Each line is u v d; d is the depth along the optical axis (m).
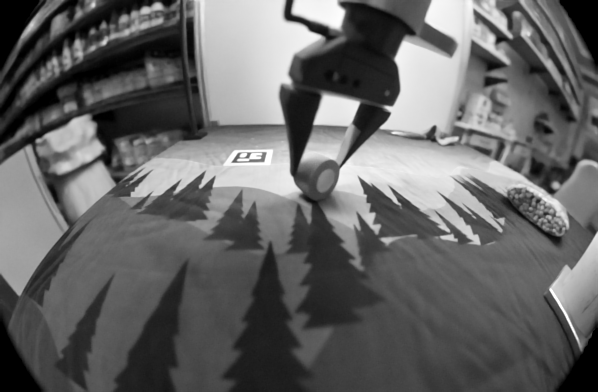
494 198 0.265
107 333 0.075
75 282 0.096
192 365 0.077
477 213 0.221
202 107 0.611
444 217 0.213
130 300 0.103
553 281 0.093
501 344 0.071
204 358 0.083
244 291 0.127
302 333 0.103
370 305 0.119
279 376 0.080
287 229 0.189
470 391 0.052
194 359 0.081
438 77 0.635
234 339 0.096
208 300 0.117
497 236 0.176
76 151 0.500
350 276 0.142
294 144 0.175
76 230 0.149
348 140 0.216
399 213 0.219
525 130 1.389
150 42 0.583
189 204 0.218
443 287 0.127
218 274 0.137
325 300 0.124
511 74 1.022
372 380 0.076
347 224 0.199
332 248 0.168
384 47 0.110
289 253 0.161
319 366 0.085
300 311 0.116
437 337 0.092
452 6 0.439
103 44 0.480
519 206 0.216
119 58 0.642
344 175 0.309
